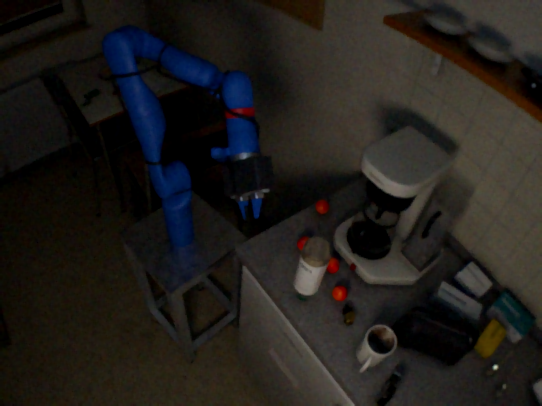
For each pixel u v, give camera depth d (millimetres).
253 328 1341
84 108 1909
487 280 939
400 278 983
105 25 2289
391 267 1005
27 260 2256
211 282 1941
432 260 1007
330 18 1111
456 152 929
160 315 1846
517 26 597
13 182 2678
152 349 1885
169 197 1148
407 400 818
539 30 553
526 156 726
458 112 863
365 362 818
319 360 963
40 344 1918
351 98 1225
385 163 825
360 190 1239
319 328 961
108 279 2147
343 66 1180
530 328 864
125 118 2259
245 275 1168
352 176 1418
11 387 1769
